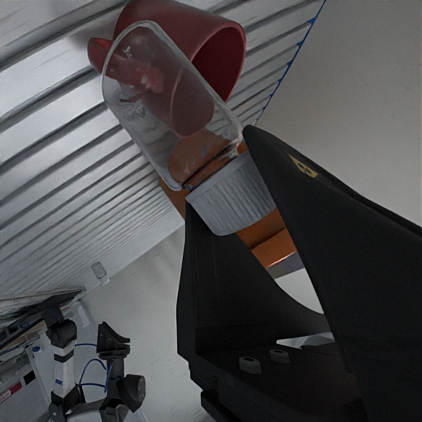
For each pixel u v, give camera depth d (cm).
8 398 253.6
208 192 6.0
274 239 20.0
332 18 22.6
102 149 21.6
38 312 51.3
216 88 14.6
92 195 28.0
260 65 26.9
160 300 93.1
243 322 6.8
